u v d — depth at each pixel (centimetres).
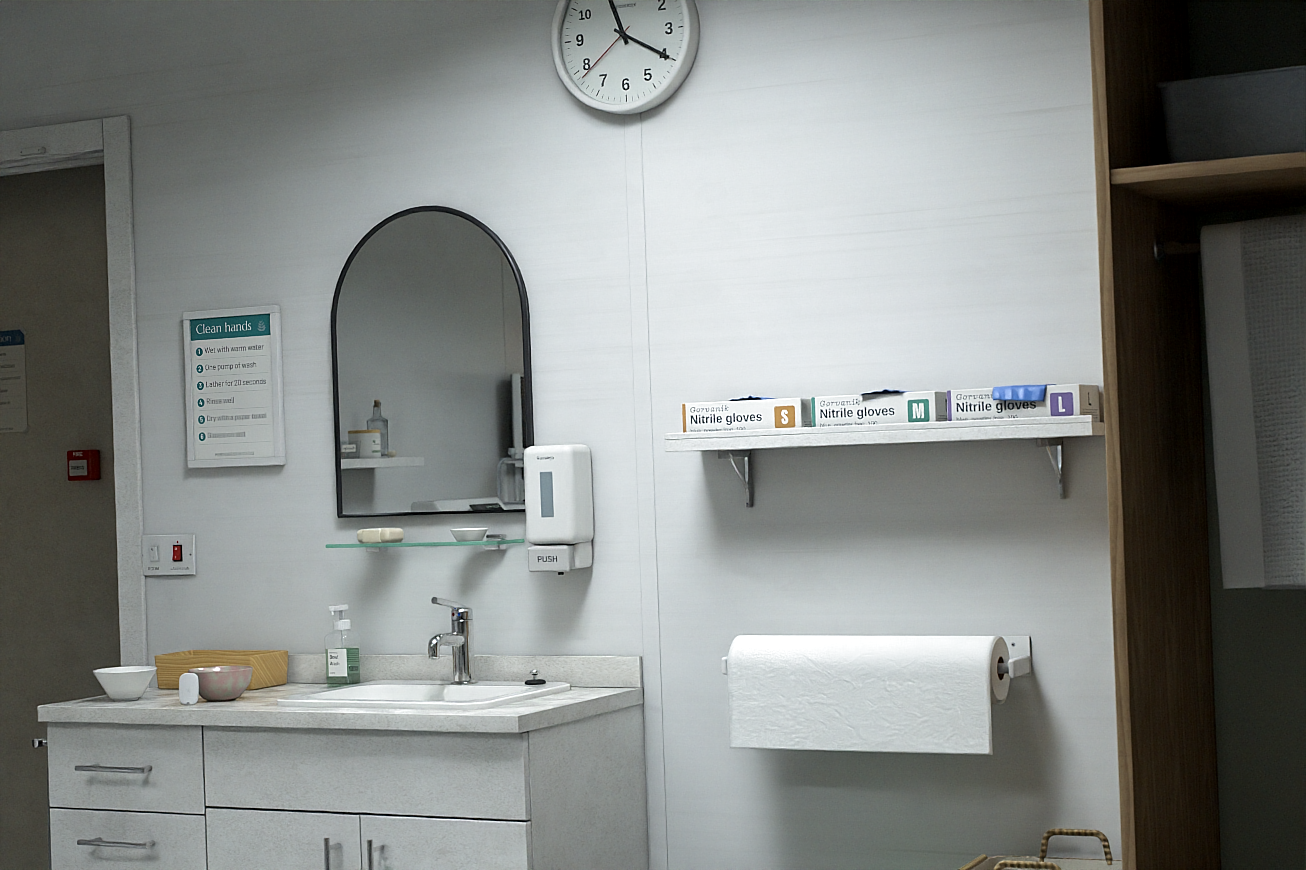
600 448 437.4
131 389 487.7
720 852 426.1
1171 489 362.1
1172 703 357.4
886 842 411.0
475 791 396.8
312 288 467.8
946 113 405.2
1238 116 340.1
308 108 468.1
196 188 481.3
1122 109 344.1
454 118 452.0
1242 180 337.4
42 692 659.6
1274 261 346.4
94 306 650.2
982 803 402.7
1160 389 358.2
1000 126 400.7
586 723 412.8
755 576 422.6
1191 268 380.0
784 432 402.8
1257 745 379.8
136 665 487.4
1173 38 374.9
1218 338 351.1
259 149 473.8
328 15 465.7
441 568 453.9
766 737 406.8
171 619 484.8
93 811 435.7
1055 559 396.5
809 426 407.4
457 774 398.4
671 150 430.2
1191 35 384.3
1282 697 377.9
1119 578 335.6
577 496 431.3
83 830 436.9
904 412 394.7
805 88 417.6
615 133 435.6
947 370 405.4
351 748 408.6
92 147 492.3
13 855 664.8
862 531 412.9
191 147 481.8
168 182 484.6
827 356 415.8
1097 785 393.3
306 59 468.2
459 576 452.0
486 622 449.2
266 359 471.3
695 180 427.9
